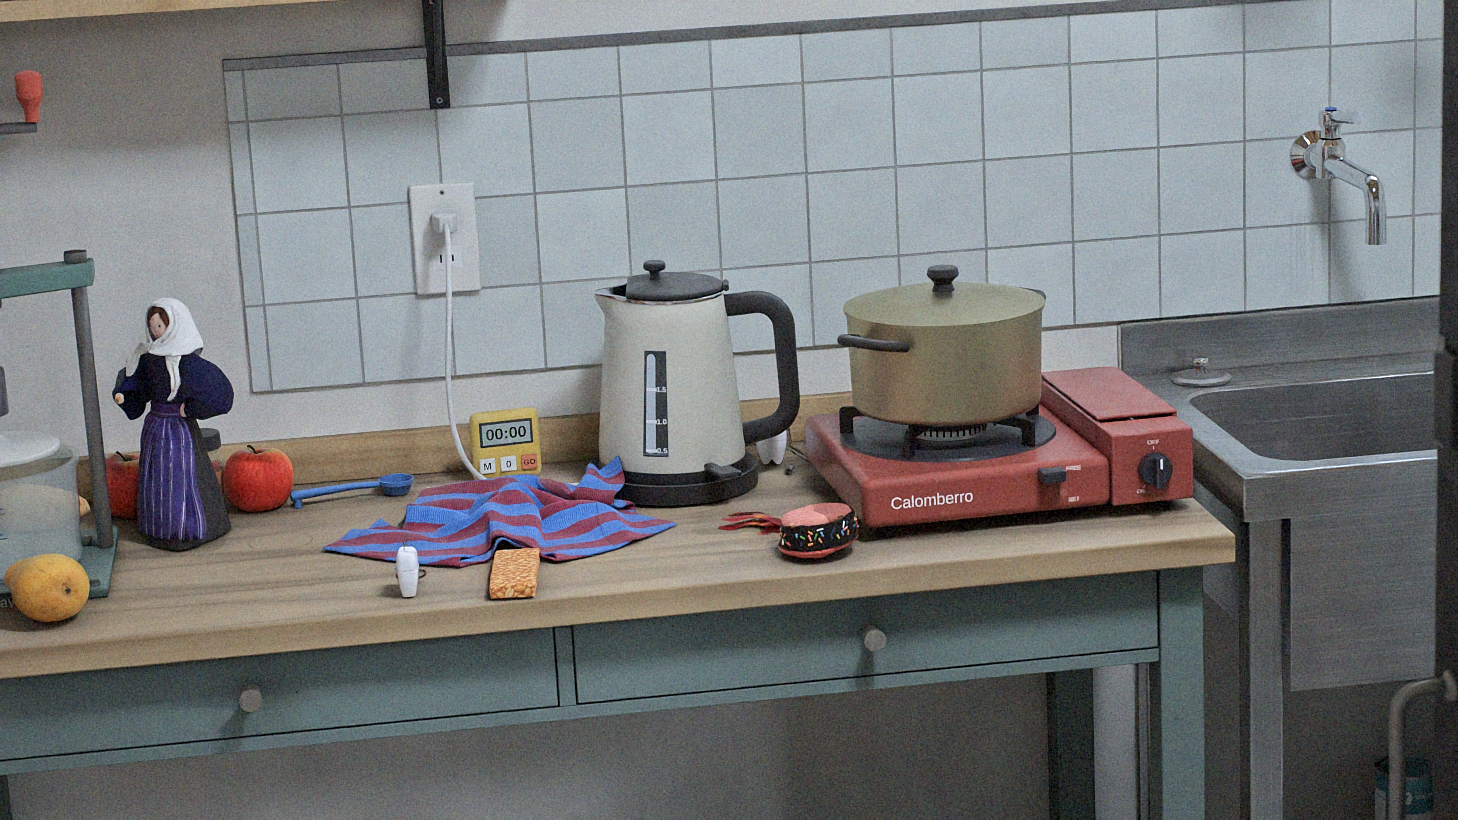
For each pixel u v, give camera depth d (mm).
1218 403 3222
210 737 2751
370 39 3088
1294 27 3235
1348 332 3319
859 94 3177
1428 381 3255
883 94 3181
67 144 3066
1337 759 3467
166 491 2947
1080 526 2881
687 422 3009
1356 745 3466
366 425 3188
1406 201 3304
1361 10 3242
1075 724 3339
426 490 3071
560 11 3112
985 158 3216
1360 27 3246
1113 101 3223
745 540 2890
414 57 3091
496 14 3102
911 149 3201
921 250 3231
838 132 3184
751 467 3075
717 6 3136
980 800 3408
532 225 3157
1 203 3070
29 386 3121
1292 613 2922
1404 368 3267
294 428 3177
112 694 2726
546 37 3116
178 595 2803
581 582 2782
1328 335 3316
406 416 3193
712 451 3025
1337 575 2919
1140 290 3281
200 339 2942
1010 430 2985
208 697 2741
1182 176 3256
